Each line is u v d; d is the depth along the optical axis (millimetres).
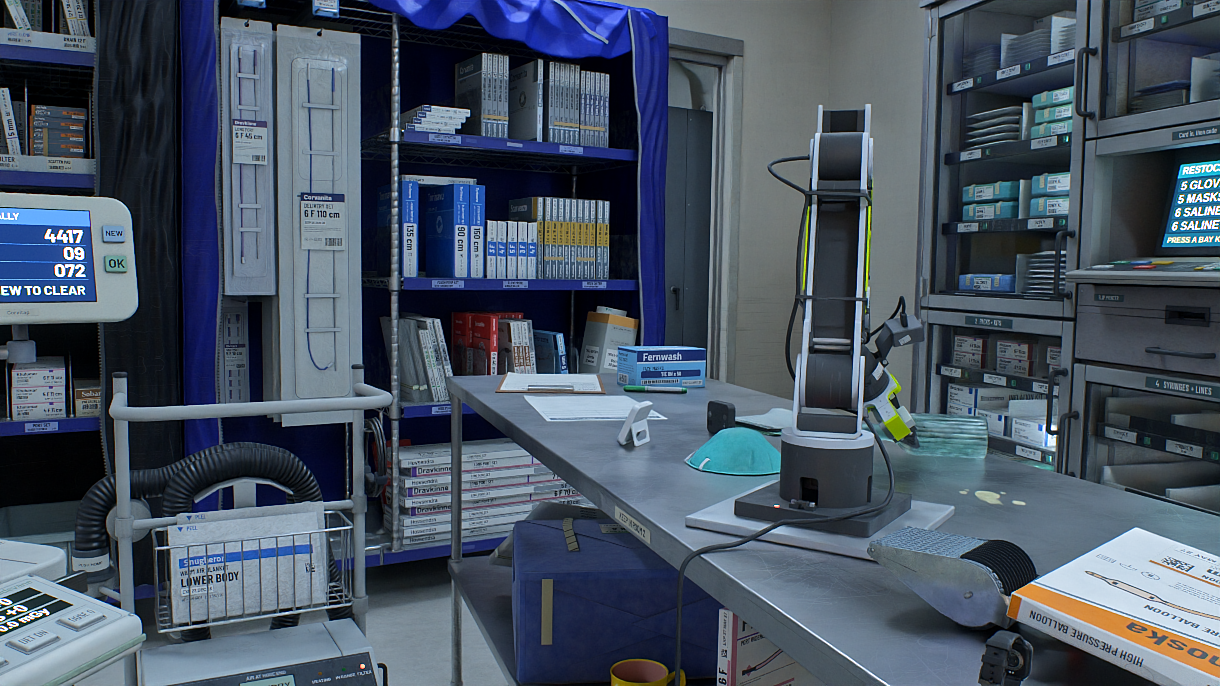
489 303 3859
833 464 927
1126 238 2258
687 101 5318
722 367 4687
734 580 789
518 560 1619
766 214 4728
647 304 3450
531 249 3259
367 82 3527
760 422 1533
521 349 3281
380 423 1821
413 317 3264
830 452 926
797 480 945
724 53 4524
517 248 3236
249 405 1520
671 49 4412
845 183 1021
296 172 2882
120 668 2551
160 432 2629
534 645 1555
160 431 2629
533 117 3264
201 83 2605
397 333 3021
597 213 3397
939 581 690
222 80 2749
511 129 3418
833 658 643
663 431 1508
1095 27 2179
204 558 1636
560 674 1565
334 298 2967
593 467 1226
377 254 3259
